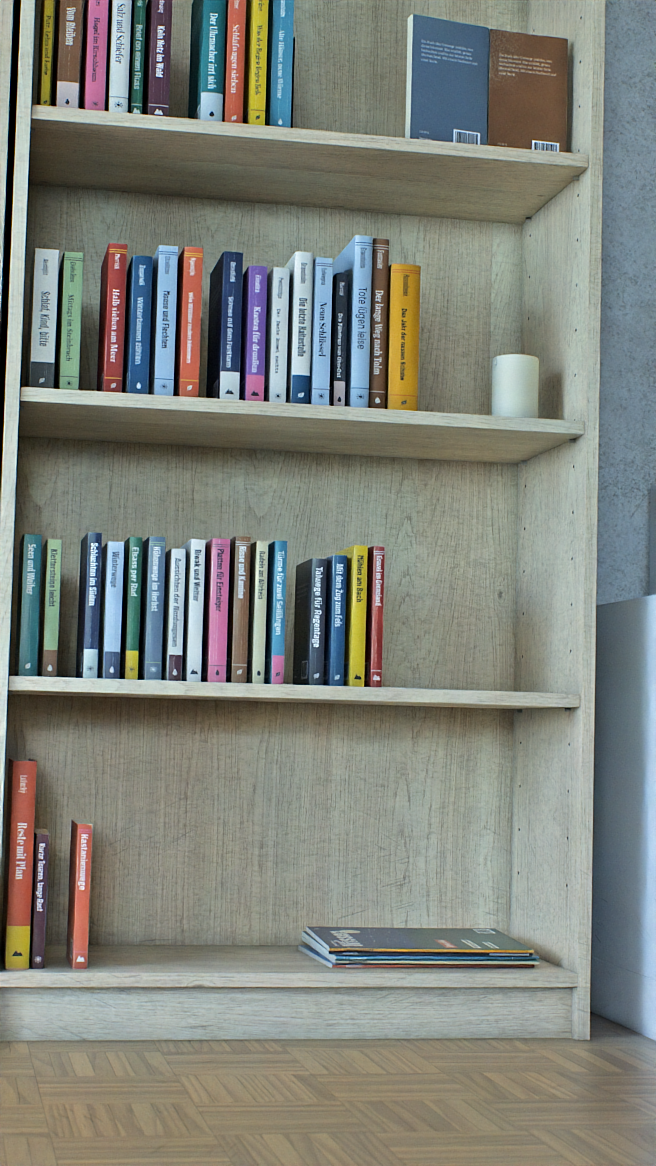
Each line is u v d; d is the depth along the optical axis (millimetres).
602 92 2600
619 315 2950
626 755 2661
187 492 2761
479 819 2812
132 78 2508
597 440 2562
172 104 2799
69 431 2661
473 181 2675
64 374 2458
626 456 2936
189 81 2660
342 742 2780
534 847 2708
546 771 2668
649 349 2956
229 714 2750
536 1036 2505
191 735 2737
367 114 2857
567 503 2626
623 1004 2632
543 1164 1763
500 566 2847
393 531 2818
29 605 2420
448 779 2807
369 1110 1995
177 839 2722
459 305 2864
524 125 2647
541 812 2683
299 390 2515
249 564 2487
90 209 2763
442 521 2834
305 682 2519
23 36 2447
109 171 2674
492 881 2809
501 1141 1859
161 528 2750
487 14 2907
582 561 2553
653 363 2956
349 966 2492
